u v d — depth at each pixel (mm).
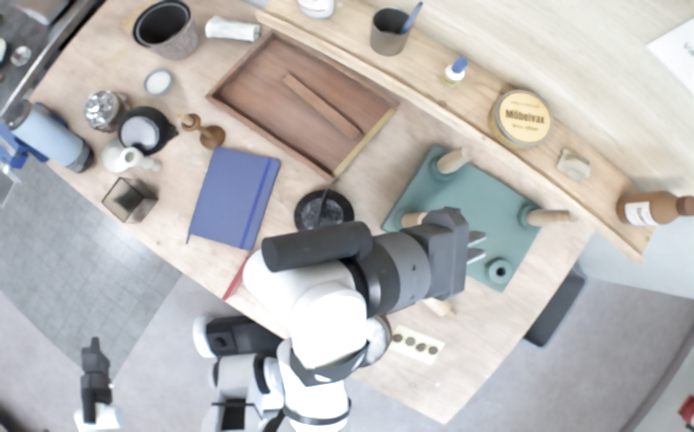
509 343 832
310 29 575
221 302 1720
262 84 846
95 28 866
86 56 864
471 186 817
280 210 846
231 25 812
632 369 1684
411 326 836
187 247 846
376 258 381
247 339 1523
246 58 825
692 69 271
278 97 845
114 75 860
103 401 805
